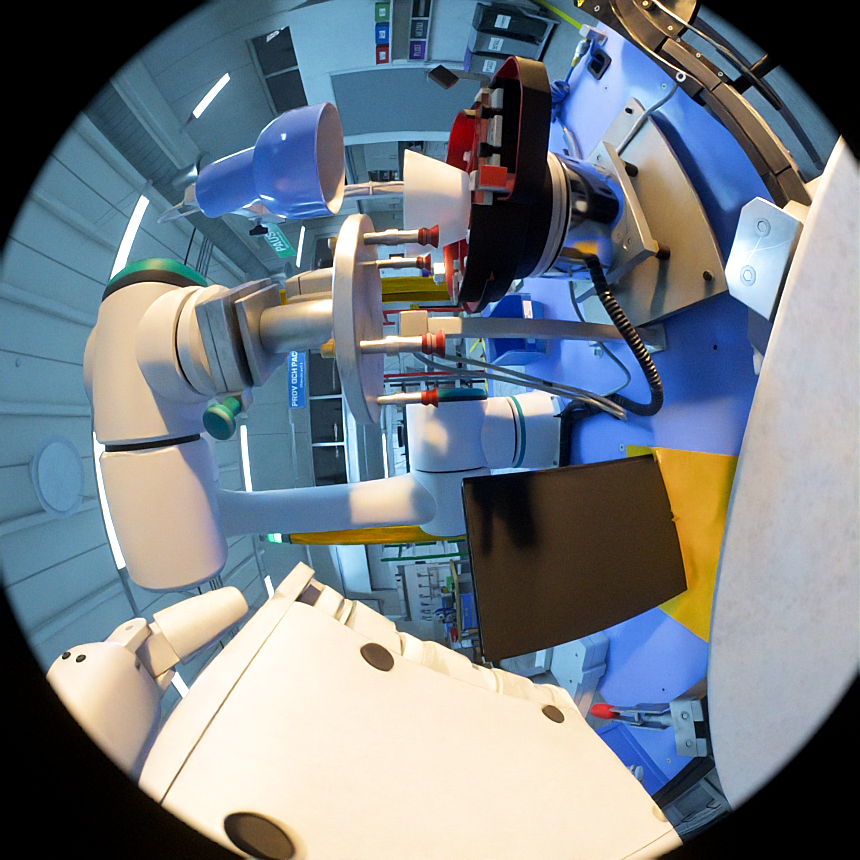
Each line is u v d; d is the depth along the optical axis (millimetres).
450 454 663
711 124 127
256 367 189
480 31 954
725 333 239
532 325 332
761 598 63
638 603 279
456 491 672
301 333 196
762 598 62
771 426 73
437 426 658
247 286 181
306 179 212
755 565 72
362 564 6632
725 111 69
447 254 446
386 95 1960
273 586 6534
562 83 342
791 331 57
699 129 150
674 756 146
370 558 6849
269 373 210
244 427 3977
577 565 304
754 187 125
